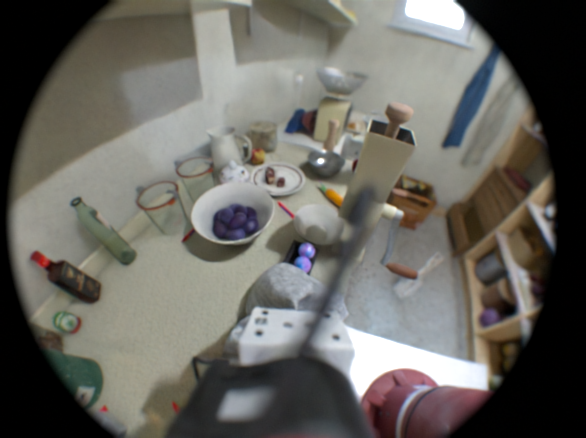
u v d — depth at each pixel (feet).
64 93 0.743
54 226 0.925
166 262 1.402
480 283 3.823
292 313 0.574
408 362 1.070
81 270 1.129
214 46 1.574
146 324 1.075
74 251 1.093
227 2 0.900
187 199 1.903
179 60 1.338
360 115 4.278
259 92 2.587
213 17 1.391
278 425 0.185
